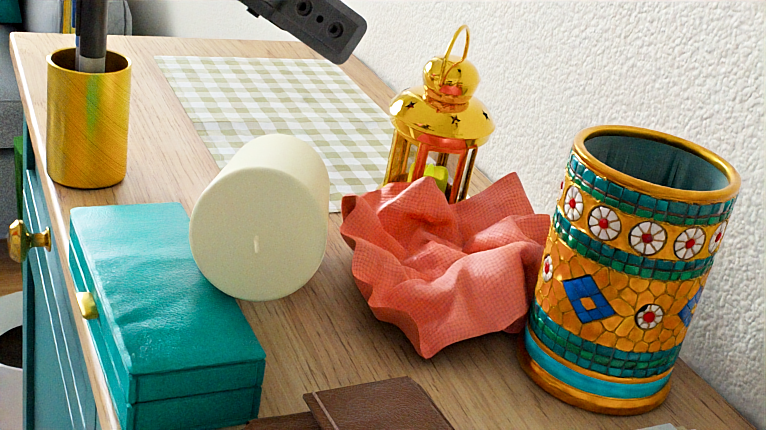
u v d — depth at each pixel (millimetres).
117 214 569
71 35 964
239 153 586
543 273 551
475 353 576
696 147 547
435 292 572
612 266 506
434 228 672
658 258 498
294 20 372
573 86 719
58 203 657
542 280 550
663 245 495
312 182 522
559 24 731
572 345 534
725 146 584
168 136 784
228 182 487
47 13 1777
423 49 933
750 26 562
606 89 684
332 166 779
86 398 631
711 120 593
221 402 473
